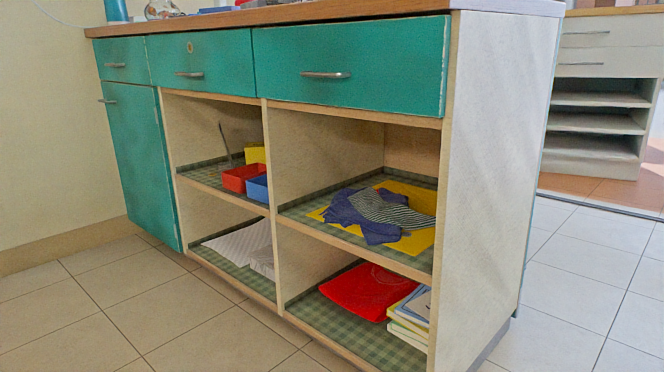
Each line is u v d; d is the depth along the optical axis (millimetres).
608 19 2119
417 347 971
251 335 1160
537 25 803
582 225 1790
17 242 1509
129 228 1793
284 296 1112
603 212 1917
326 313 1103
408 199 1031
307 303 1147
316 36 748
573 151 2443
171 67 1156
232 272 1314
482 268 863
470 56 623
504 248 945
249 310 1269
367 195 1025
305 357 1073
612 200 2055
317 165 1101
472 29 610
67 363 1076
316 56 760
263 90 895
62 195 1583
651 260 1500
